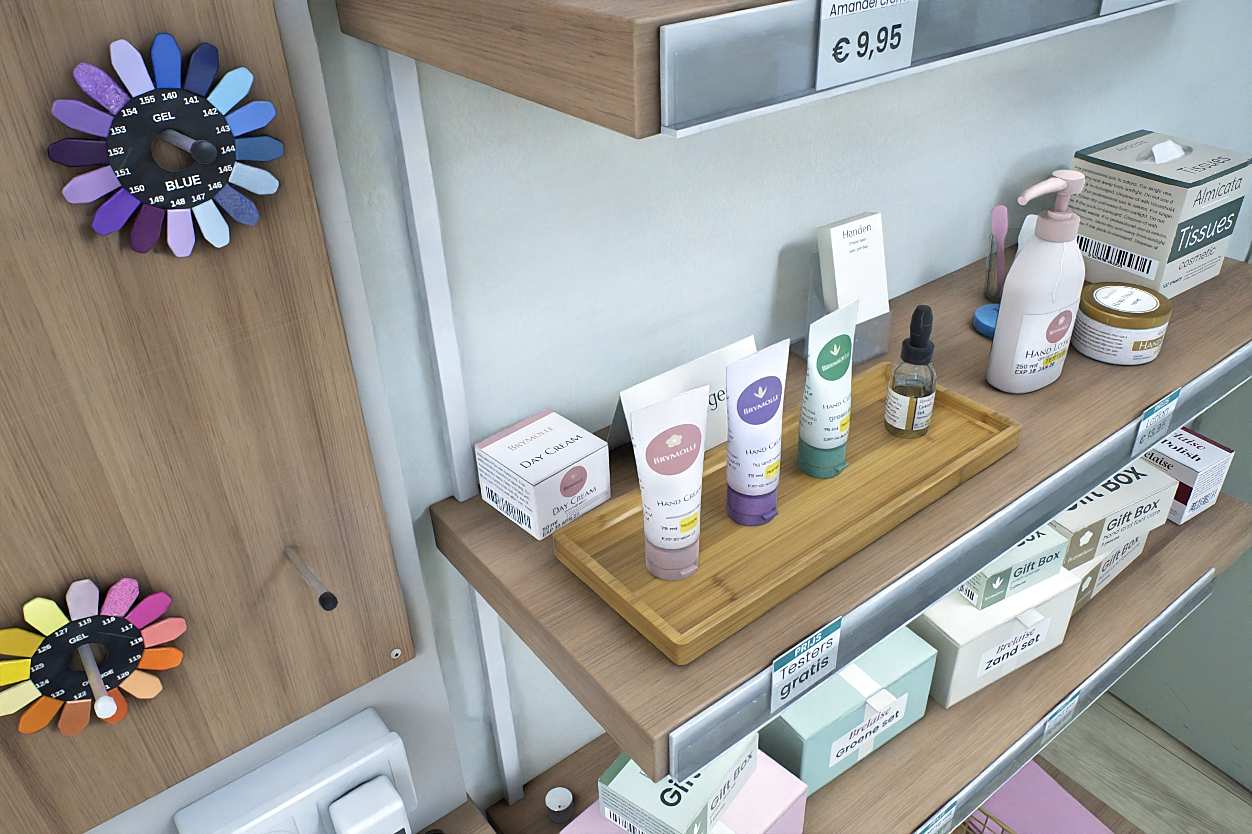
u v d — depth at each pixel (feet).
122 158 1.431
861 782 2.904
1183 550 3.720
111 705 1.583
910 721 3.053
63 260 1.465
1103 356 2.663
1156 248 2.882
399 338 2.007
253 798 2.106
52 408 1.546
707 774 2.427
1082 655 3.293
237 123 1.507
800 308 2.801
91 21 1.358
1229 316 2.882
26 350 1.486
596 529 2.096
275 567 1.939
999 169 3.141
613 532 2.093
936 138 2.860
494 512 2.207
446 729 2.522
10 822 1.812
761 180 2.475
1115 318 2.595
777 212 2.565
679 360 2.573
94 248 1.485
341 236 1.762
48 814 1.855
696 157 2.304
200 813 2.079
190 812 2.082
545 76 1.196
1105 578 3.529
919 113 2.760
